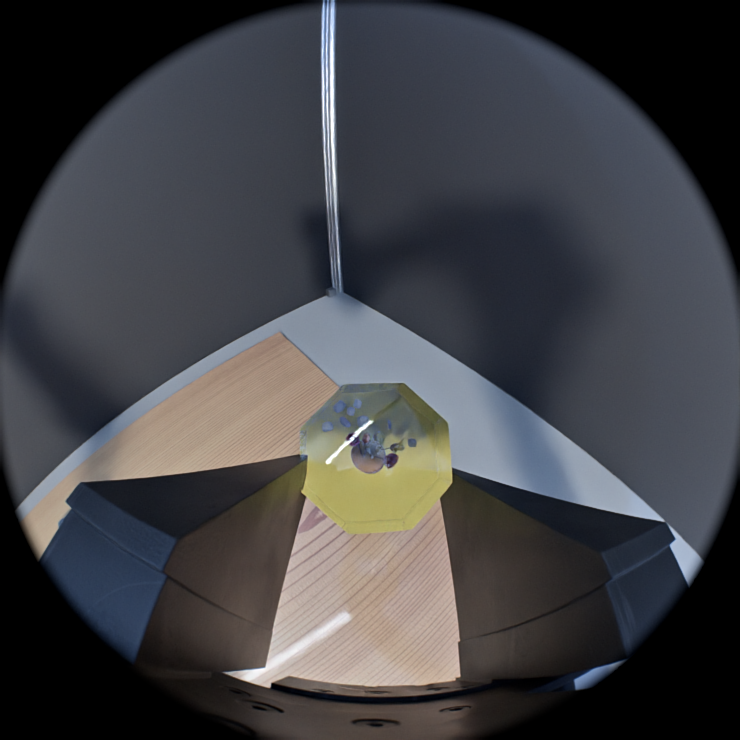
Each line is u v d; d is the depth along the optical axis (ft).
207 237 1.037
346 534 0.802
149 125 0.449
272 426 1.103
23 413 0.489
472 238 0.956
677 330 0.447
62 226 0.408
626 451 0.784
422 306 1.408
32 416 0.550
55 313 0.557
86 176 0.377
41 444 0.624
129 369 1.045
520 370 1.123
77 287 0.615
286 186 1.160
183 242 0.956
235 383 1.273
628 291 0.563
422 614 0.599
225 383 1.271
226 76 0.495
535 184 0.624
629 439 0.757
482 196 0.805
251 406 1.175
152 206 0.726
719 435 0.337
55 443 0.720
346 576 0.697
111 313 0.830
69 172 0.291
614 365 0.723
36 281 0.402
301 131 0.970
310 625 0.565
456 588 0.215
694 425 0.453
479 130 0.621
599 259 0.600
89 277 0.649
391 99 0.729
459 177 0.818
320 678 0.423
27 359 0.471
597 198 0.486
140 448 0.955
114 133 0.349
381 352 1.454
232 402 1.187
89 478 0.770
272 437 1.065
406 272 1.354
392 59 0.552
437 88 0.578
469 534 0.226
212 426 1.084
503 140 0.591
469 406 1.200
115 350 0.930
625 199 0.408
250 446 1.028
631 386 0.686
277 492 0.203
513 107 0.470
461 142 0.704
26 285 0.357
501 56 0.326
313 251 1.579
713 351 0.329
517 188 0.683
